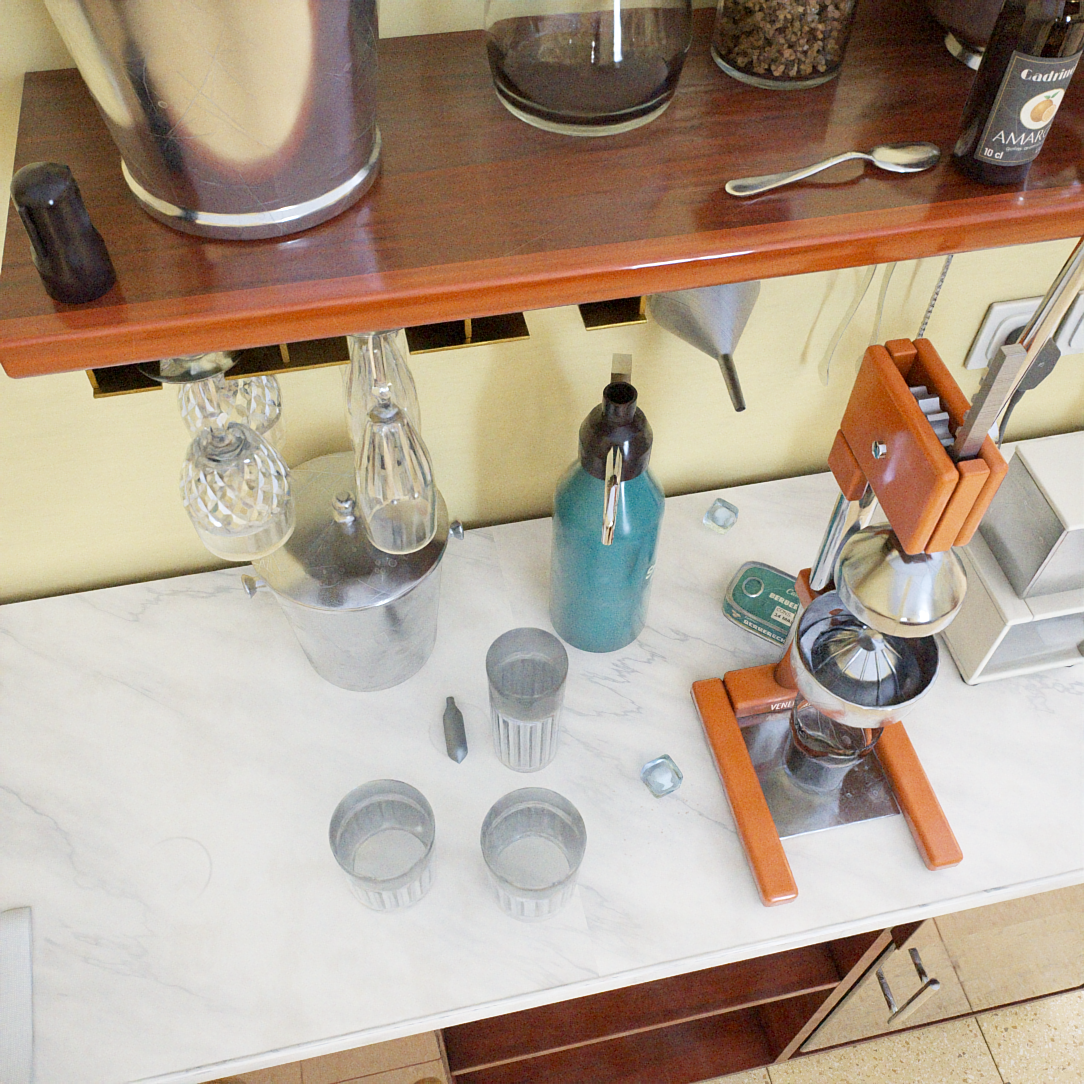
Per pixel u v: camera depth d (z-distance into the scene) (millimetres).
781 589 1038
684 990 1192
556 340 945
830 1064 1604
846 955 1172
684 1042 1535
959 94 674
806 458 1157
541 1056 1521
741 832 896
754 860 879
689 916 874
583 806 929
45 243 517
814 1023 1356
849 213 599
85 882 882
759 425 1097
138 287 553
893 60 697
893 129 649
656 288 587
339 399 945
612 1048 1529
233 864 893
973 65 688
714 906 879
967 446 617
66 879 883
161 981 837
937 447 628
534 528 1108
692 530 1110
